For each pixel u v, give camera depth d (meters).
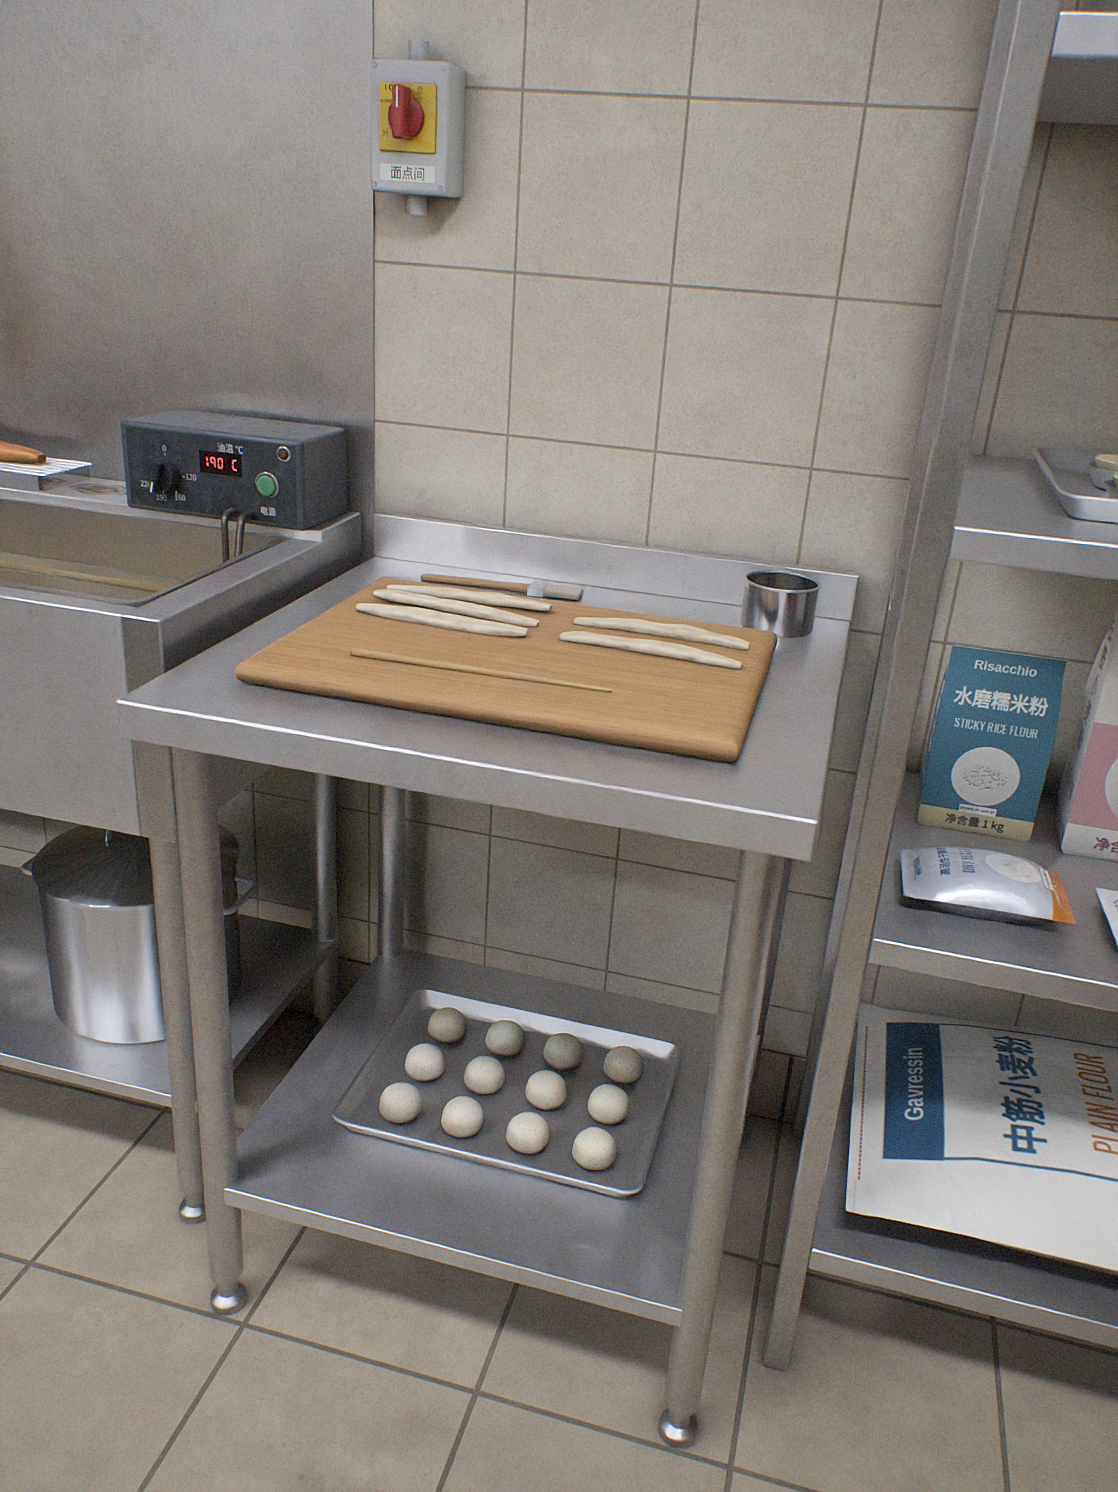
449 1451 1.315
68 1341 1.411
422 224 1.489
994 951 1.180
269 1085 1.843
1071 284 1.330
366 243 1.513
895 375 1.412
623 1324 1.482
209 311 1.602
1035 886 1.221
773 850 0.991
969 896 1.219
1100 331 1.340
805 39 1.309
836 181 1.352
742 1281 1.555
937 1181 1.352
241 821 1.914
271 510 1.520
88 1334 1.421
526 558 1.587
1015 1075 1.477
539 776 1.022
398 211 1.491
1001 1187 1.335
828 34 1.302
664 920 1.777
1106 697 1.309
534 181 1.436
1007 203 0.920
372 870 1.883
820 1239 1.369
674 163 1.389
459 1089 1.561
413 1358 1.418
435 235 1.490
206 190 1.541
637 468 1.533
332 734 1.068
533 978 1.808
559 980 1.868
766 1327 1.492
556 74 1.386
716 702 1.137
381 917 1.809
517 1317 1.481
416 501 1.629
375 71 1.378
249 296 1.579
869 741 1.548
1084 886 1.317
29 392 1.719
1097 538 1.010
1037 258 1.329
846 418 1.444
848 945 1.196
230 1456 1.294
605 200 1.423
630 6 1.341
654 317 1.458
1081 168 1.288
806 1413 1.387
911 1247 1.368
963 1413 1.401
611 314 1.470
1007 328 1.363
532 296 1.487
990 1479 1.329
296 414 1.624
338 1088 1.551
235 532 1.557
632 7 1.341
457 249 1.489
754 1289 1.545
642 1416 1.369
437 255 1.498
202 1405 1.347
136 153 1.547
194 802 1.177
